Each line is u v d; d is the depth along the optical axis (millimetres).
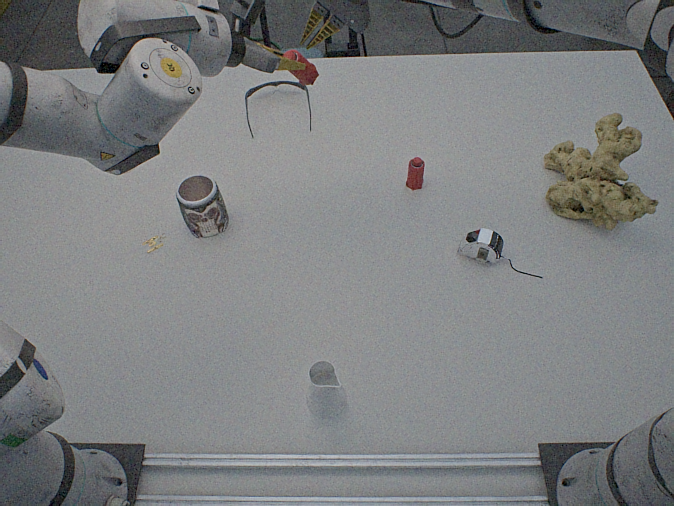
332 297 1073
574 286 1060
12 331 573
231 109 1424
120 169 774
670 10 333
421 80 1456
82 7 668
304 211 1206
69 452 720
